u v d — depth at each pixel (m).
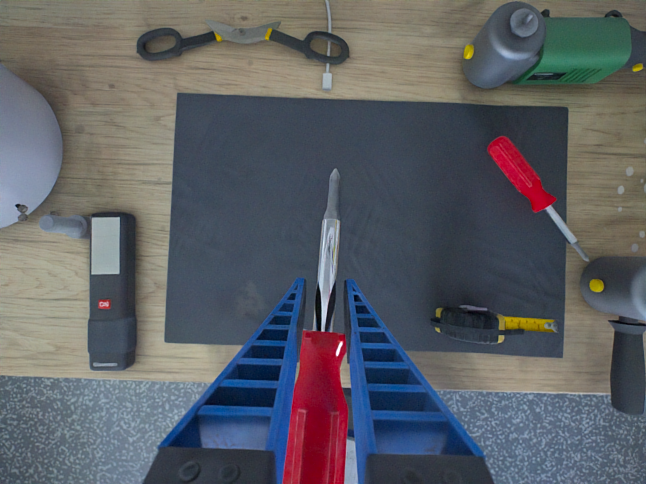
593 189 0.451
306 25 0.452
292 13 0.452
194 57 0.448
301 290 0.161
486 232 0.446
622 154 0.453
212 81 0.447
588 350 0.444
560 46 0.384
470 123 0.450
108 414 1.307
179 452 0.078
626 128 0.455
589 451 1.333
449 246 0.444
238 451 0.079
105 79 0.445
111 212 0.415
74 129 0.442
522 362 0.442
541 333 0.443
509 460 1.327
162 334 0.435
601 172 0.452
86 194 0.440
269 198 0.442
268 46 0.450
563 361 0.443
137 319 0.435
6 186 0.368
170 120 0.445
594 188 0.451
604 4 0.460
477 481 0.073
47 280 0.435
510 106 0.452
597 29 0.386
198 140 0.444
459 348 0.440
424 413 0.091
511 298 0.443
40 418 1.302
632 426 1.339
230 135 0.444
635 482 1.332
